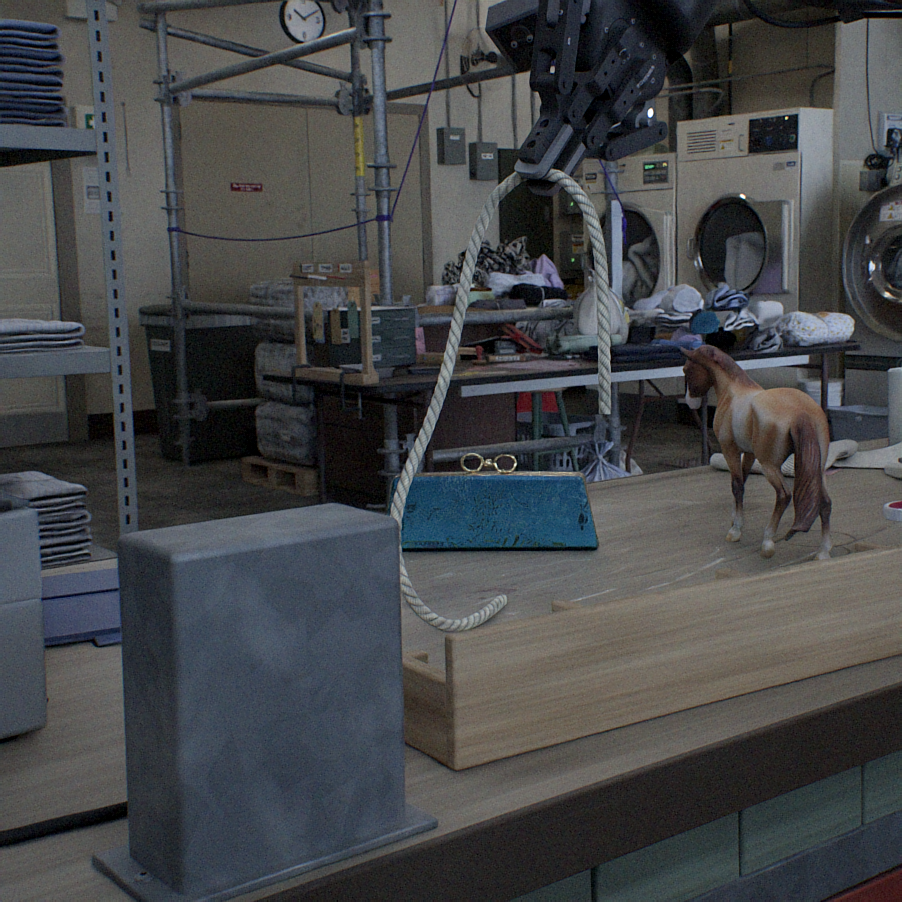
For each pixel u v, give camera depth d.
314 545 0.526
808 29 10.086
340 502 6.484
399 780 0.560
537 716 0.647
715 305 5.574
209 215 9.204
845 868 0.760
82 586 0.940
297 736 0.528
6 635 0.668
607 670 0.669
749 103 10.575
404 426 6.018
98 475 7.421
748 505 1.255
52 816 0.590
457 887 0.560
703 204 8.783
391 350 4.985
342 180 9.808
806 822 0.742
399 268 10.164
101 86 2.746
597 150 0.853
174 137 9.010
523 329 6.559
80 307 8.719
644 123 0.876
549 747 0.654
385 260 5.397
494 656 0.630
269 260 9.501
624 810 0.616
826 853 0.748
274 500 6.570
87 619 0.876
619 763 0.633
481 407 6.177
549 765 0.632
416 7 10.092
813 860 0.742
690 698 0.702
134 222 8.902
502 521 1.073
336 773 0.541
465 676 0.622
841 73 8.241
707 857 0.694
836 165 8.316
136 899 0.511
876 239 7.584
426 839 0.556
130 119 8.837
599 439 6.041
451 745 0.625
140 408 9.025
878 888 0.782
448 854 0.556
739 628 0.717
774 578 0.729
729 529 1.150
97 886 0.525
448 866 0.557
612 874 0.653
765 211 8.326
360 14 5.367
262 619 0.515
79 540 2.884
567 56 0.810
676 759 0.636
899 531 1.133
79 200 8.676
